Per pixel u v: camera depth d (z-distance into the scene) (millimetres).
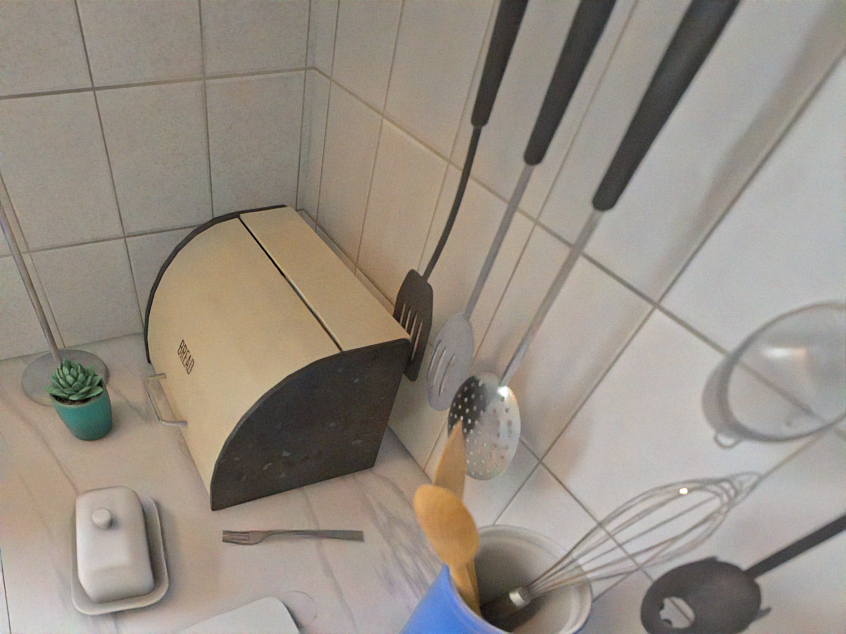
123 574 501
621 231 339
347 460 620
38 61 521
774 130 256
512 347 456
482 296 470
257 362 511
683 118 289
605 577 340
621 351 364
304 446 568
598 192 288
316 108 628
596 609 459
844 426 265
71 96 551
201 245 621
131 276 733
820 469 280
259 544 586
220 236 616
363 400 537
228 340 544
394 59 481
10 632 523
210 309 576
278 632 505
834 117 236
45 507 612
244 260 582
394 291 595
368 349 481
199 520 604
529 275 416
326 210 680
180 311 619
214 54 564
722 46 264
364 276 644
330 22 552
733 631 298
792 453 289
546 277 402
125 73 551
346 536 587
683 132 291
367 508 618
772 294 276
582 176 351
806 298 264
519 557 416
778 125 254
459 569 342
